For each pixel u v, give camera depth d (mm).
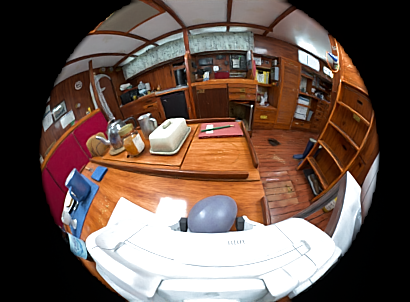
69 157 335
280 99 1376
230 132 325
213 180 205
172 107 1419
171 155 277
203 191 184
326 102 1004
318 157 823
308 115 1436
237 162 233
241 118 1990
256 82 1017
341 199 86
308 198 658
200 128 367
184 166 239
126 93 1285
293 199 716
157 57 1081
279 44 709
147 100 1339
